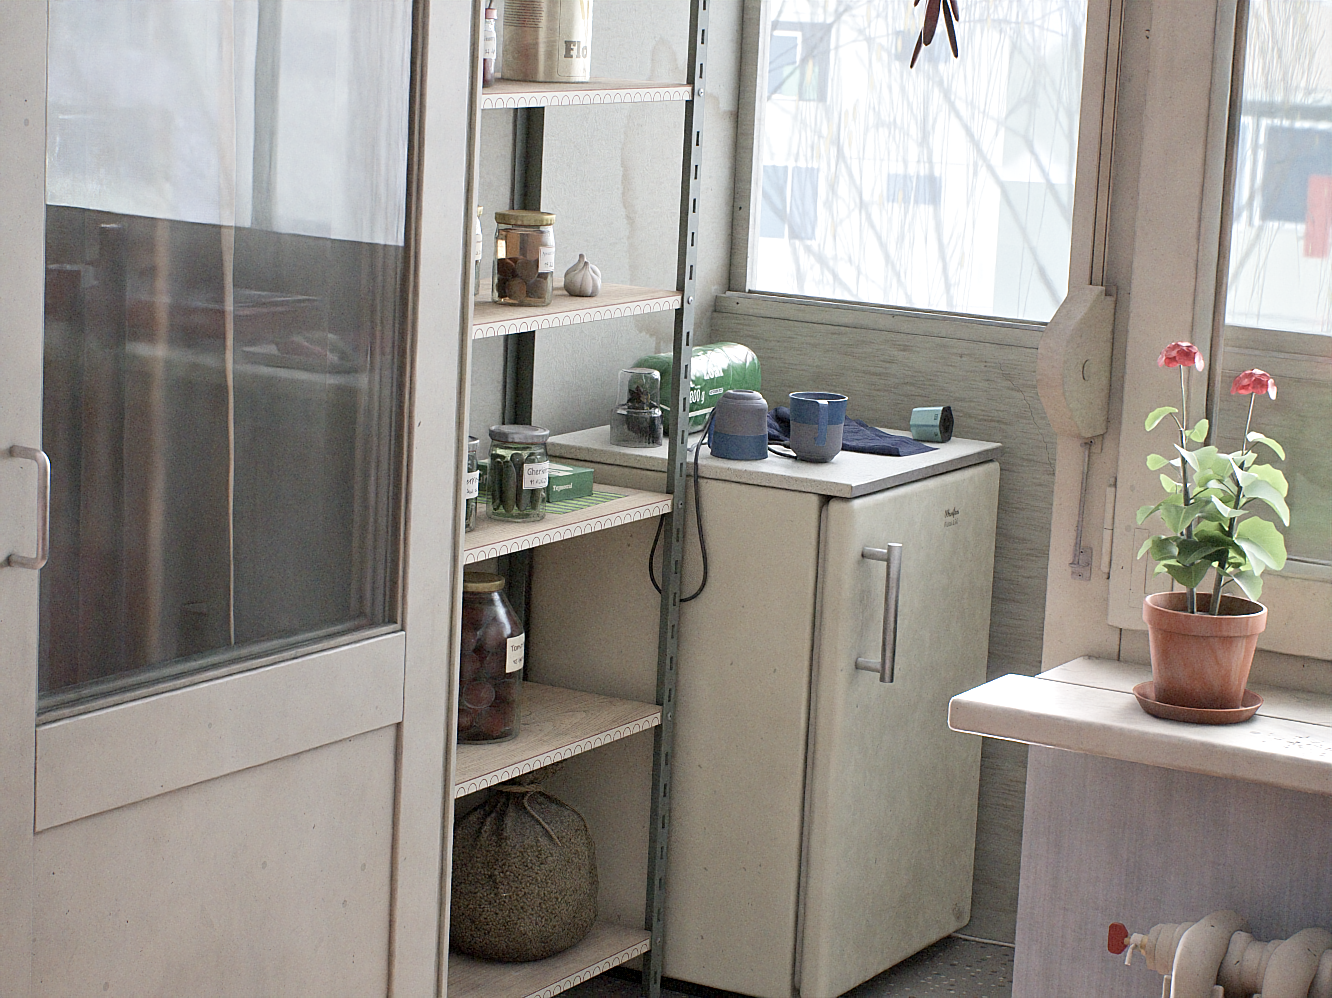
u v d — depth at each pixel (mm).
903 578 5105
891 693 5121
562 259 5246
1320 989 3228
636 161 5407
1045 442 5413
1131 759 3284
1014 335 5426
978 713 3360
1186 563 3284
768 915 5082
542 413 5253
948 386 5488
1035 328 5406
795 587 4987
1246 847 3394
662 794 5099
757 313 5659
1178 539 3330
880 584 5036
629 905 5206
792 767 5028
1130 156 3507
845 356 5576
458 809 5186
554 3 4744
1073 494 3588
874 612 5030
